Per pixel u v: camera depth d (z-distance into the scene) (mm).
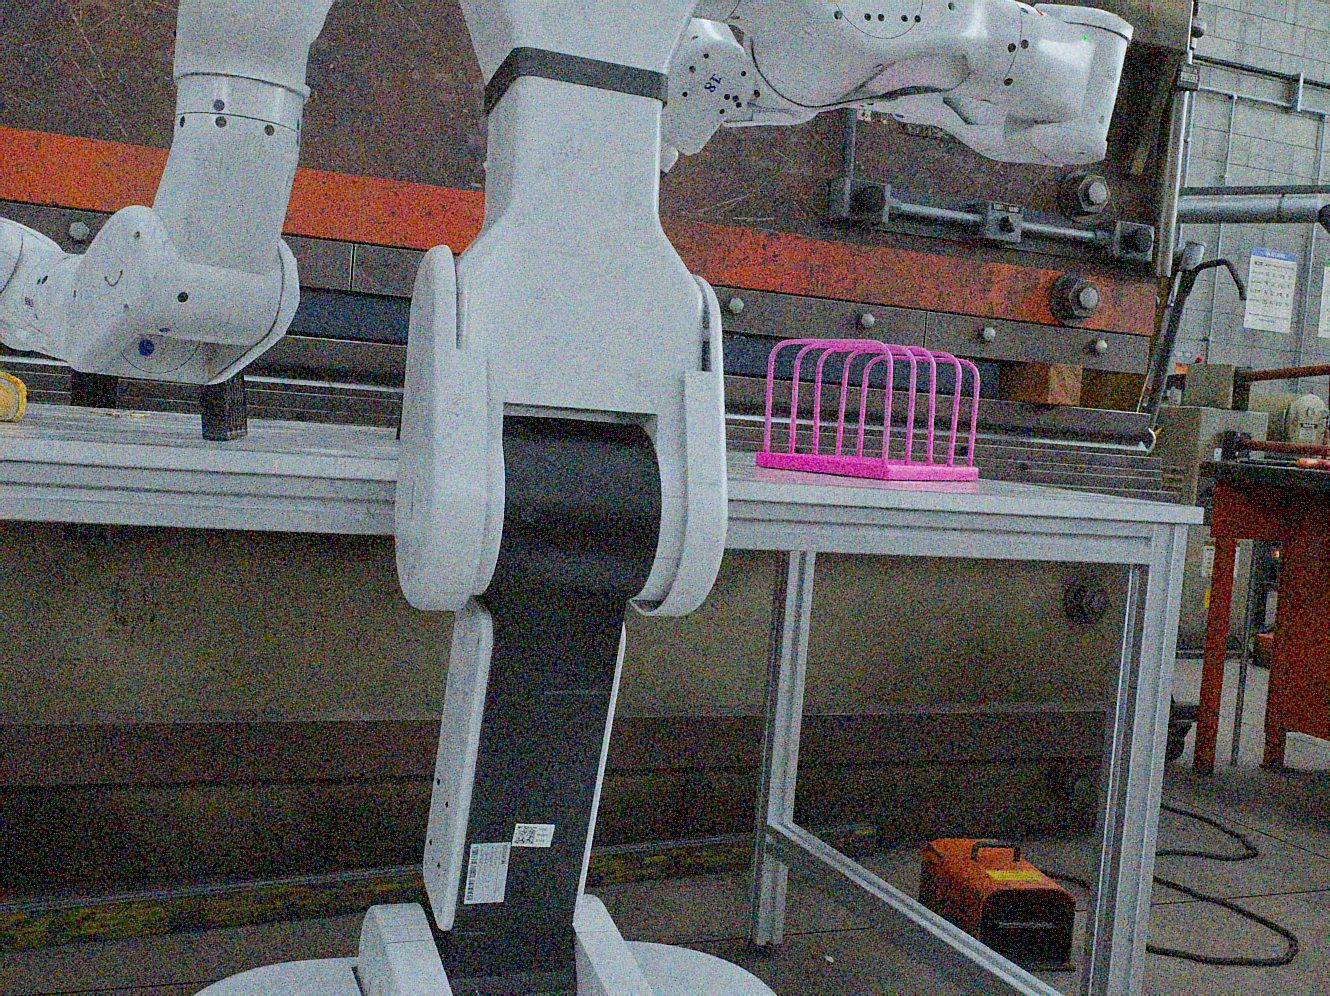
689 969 1257
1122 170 3145
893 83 1208
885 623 2955
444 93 2557
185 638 2412
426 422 992
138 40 2352
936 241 2983
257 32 954
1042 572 3101
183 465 1109
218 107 967
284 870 2510
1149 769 1529
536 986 1126
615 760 2604
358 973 1197
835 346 1669
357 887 2328
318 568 2491
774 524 1338
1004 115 1316
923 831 3033
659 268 1045
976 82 1194
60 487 1095
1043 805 3153
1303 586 3871
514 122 1023
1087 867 2913
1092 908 1558
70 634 2341
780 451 2816
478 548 967
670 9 1058
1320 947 2542
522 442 1002
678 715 2650
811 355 2921
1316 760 4125
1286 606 3919
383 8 2503
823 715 2769
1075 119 1257
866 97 1230
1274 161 9806
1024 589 3086
